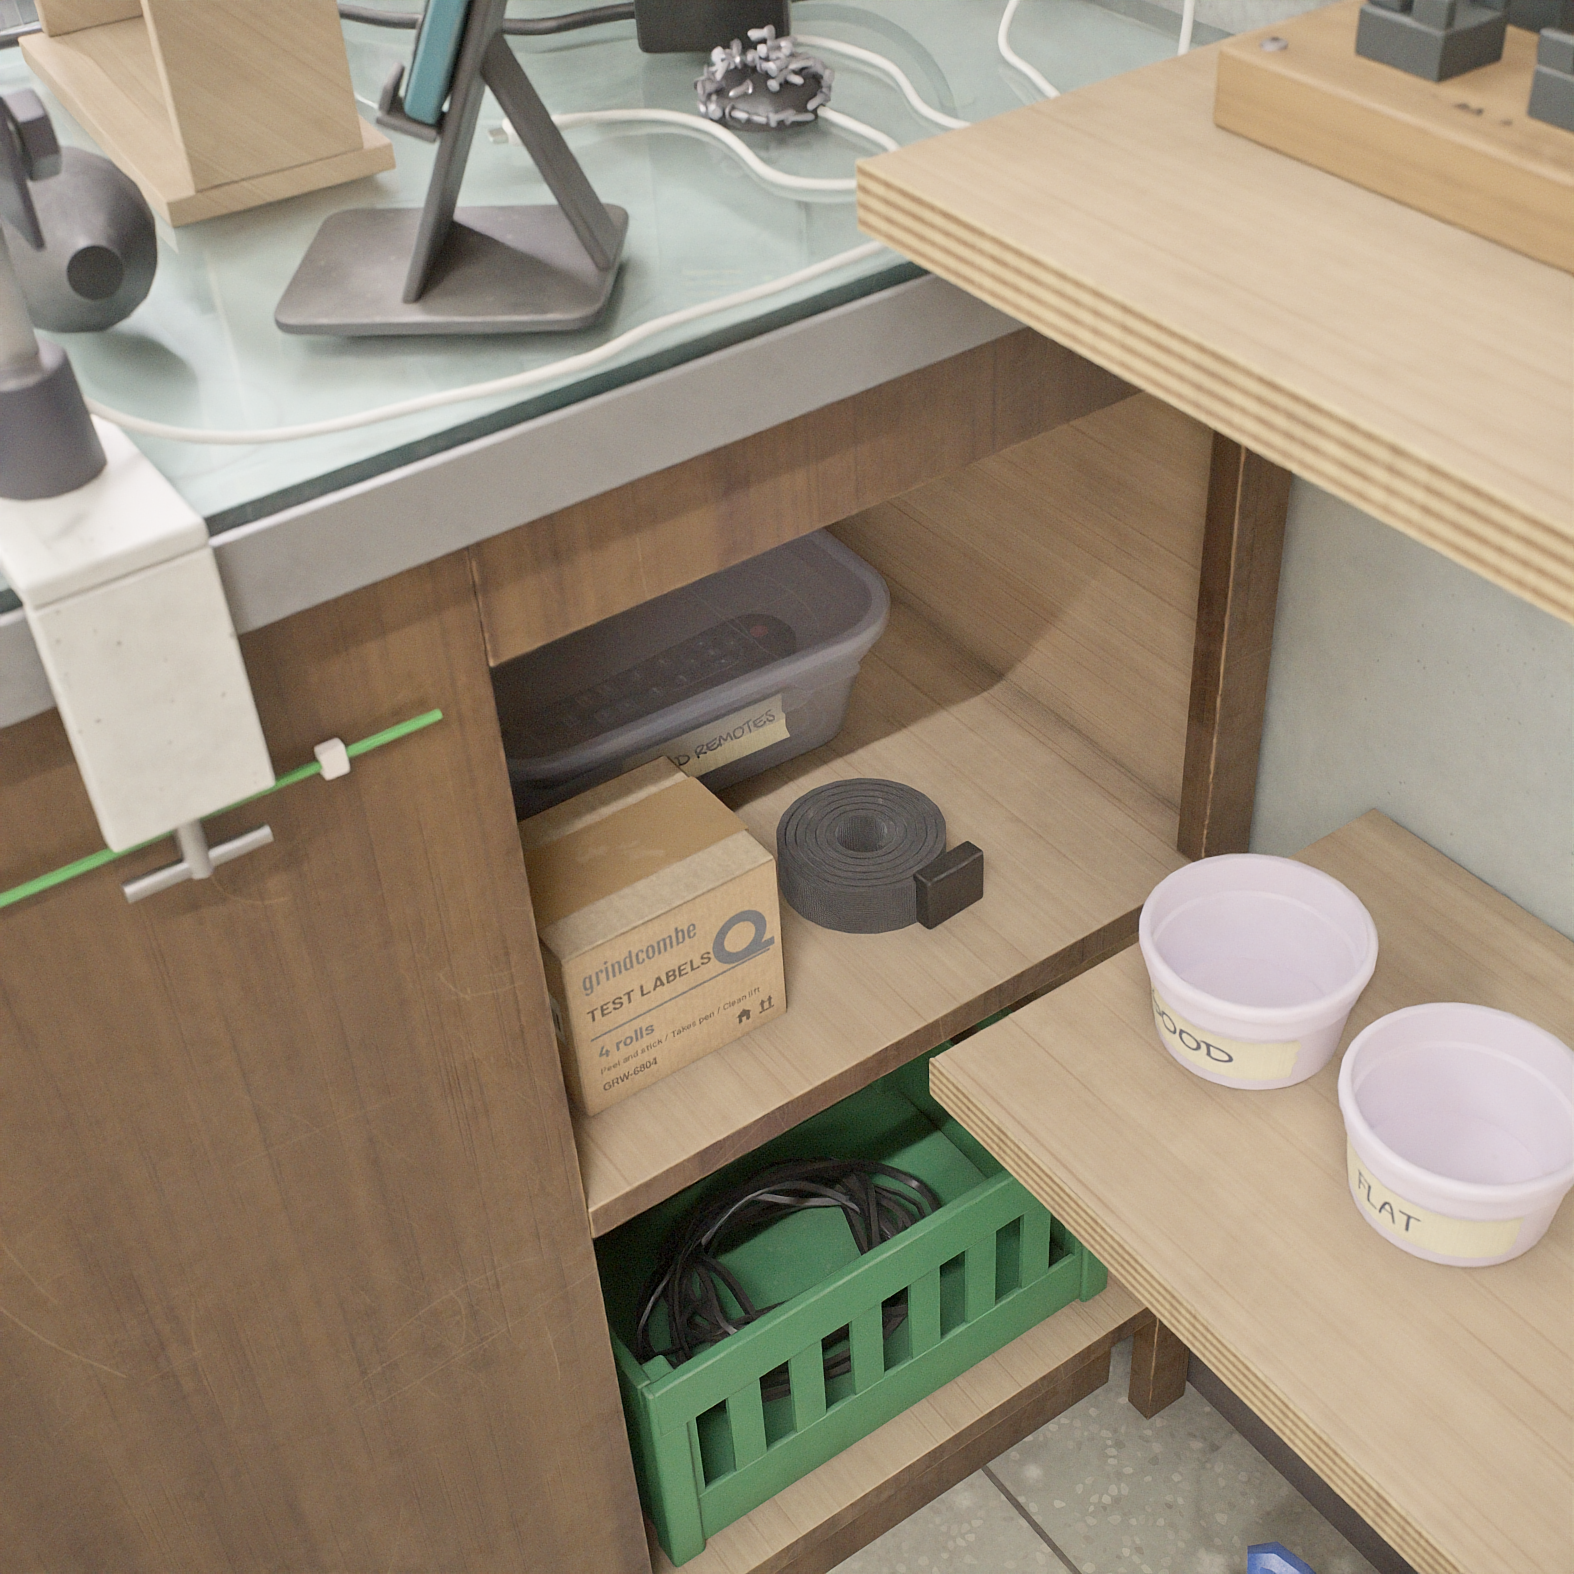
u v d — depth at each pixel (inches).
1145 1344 46.78
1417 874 33.46
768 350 24.21
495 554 24.52
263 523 21.56
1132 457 35.57
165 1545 30.22
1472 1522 24.70
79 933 23.83
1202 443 33.88
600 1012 32.27
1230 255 19.43
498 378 24.17
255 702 23.62
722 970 33.47
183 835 23.10
